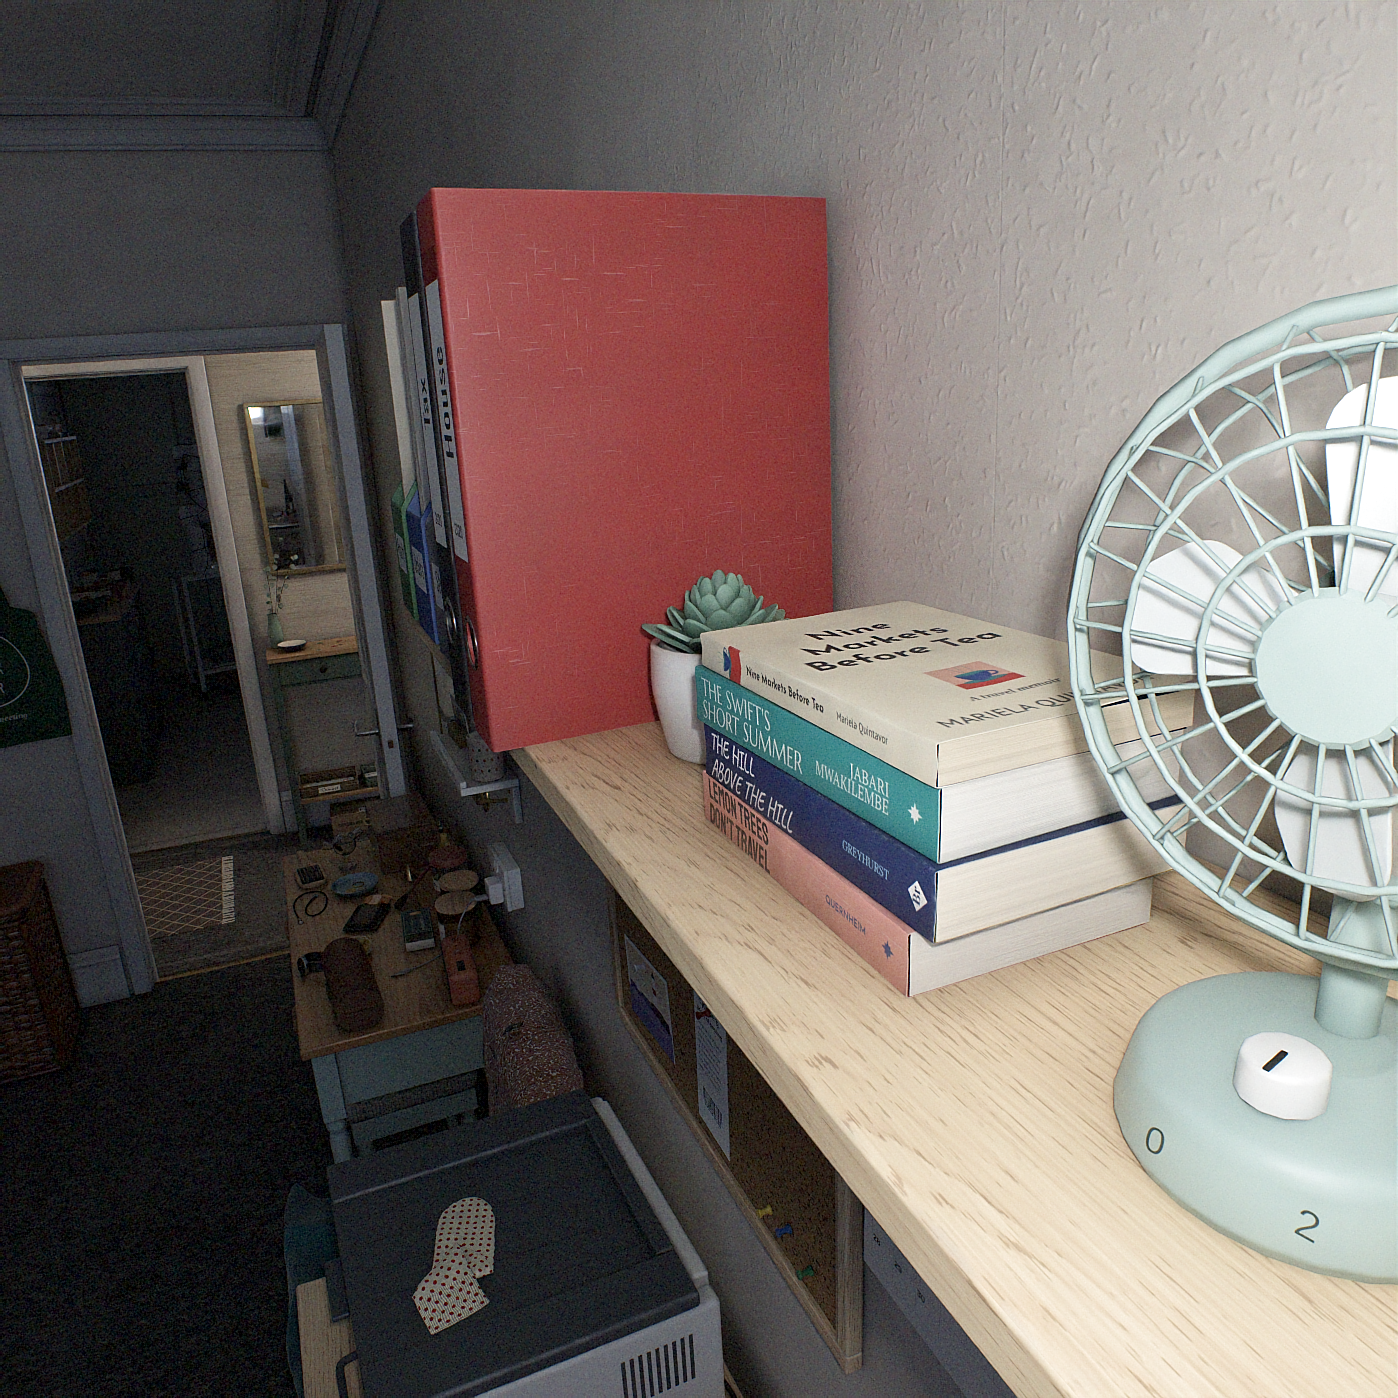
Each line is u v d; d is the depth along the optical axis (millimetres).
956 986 358
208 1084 2939
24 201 2762
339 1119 1885
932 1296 712
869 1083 311
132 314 2934
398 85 1881
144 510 7166
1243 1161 241
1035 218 471
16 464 2905
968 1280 243
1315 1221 228
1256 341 230
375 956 2111
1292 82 346
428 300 579
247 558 4345
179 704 6836
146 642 6171
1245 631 250
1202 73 378
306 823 4706
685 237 590
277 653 4325
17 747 3104
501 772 1841
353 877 2446
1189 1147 253
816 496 670
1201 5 373
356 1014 1851
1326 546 366
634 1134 1477
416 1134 2701
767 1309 1065
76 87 2548
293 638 4500
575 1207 1132
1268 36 351
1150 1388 210
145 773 5419
